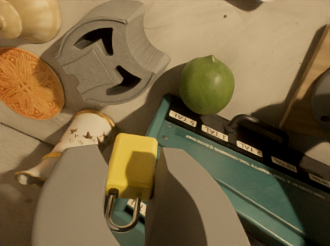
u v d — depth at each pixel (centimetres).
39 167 30.5
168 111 33.5
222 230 10.2
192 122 32.1
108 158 46.3
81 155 13.1
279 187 29.3
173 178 12.7
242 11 28.9
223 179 27.0
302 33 28.8
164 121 30.6
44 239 8.6
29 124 45.6
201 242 10.2
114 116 40.7
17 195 39.9
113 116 40.8
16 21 29.2
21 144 46.7
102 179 11.5
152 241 15.8
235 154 30.8
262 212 26.2
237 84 33.7
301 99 31.9
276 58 30.9
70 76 38.3
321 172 36.6
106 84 31.1
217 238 9.8
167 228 13.9
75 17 33.2
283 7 27.8
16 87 41.2
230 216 10.8
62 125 44.1
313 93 30.6
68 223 9.2
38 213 9.4
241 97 34.6
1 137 46.3
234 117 33.1
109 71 30.1
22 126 46.3
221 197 11.8
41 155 46.6
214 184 12.6
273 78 32.3
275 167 37.8
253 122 32.6
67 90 39.8
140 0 30.4
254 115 35.6
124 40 27.6
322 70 29.6
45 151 47.5
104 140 39.1
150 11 30.9
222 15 29.5
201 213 10.7
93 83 31.3
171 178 12.8
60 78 38.9
